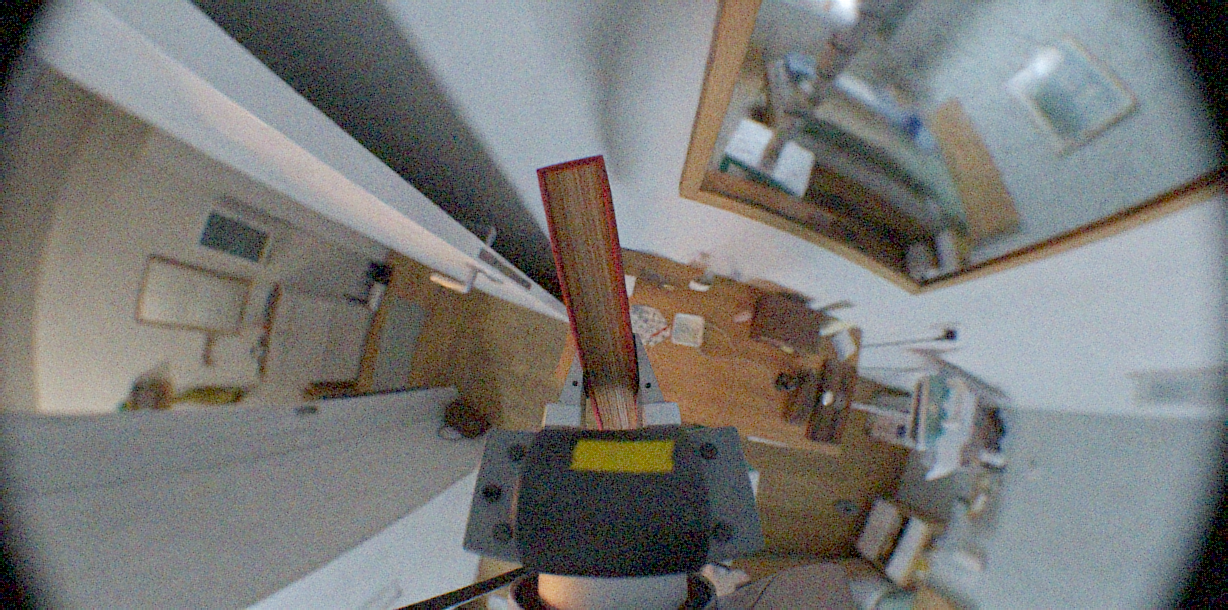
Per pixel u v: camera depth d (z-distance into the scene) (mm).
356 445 686
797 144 183
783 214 299
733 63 130
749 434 536
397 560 463
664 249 608
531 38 158
